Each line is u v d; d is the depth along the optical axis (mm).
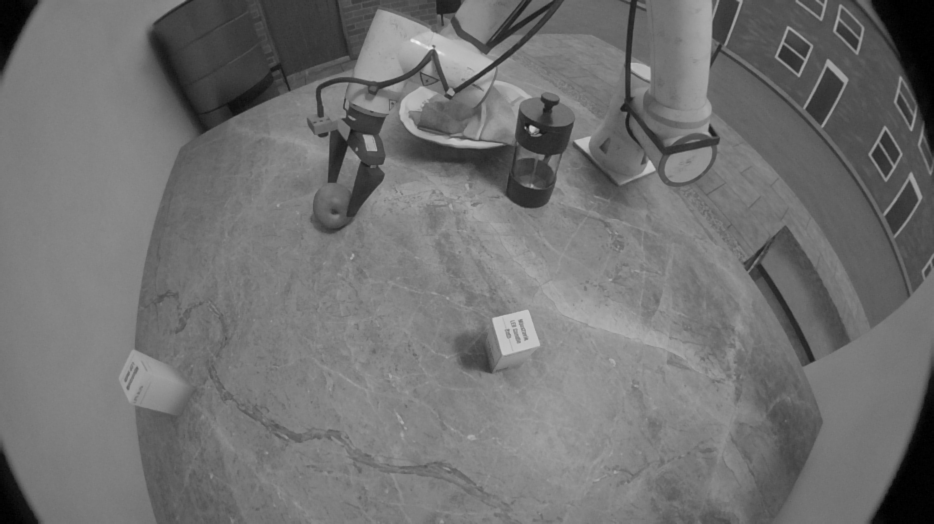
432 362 382
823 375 372
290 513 264
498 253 470
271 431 323
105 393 272
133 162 522
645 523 244
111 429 247
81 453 140
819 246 1439
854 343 289
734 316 390
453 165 583
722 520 212
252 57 872
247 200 557
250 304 426
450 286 441
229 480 275
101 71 310
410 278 449
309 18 2326
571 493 283
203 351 378
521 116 391
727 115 2630
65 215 248
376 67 321
